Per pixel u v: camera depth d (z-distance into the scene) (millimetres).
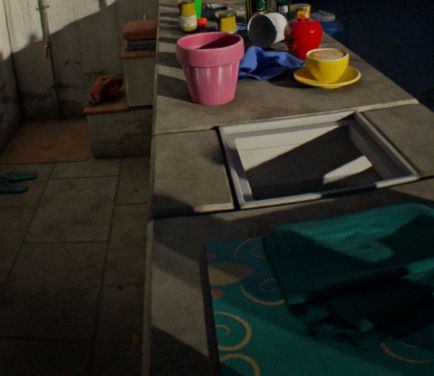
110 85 2804
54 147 2908
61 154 2807
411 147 721
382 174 713
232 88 1003
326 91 1008
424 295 387
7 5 3215
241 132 890
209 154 788
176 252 543
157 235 580
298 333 390
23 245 1934
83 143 2943
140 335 1407
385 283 419
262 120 905
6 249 1902
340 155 882
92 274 1740
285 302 431
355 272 439
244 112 946
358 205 592
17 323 1456
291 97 997
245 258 515
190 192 677
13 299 1584
